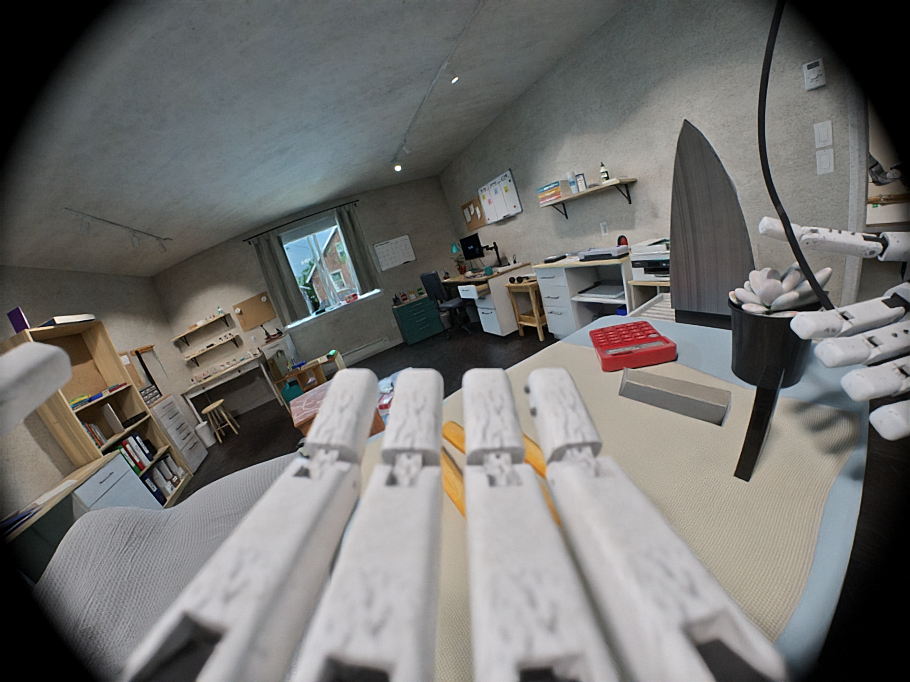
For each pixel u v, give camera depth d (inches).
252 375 141.95
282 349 131.81
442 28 42.79
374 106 67.90
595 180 75.78
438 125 94.00
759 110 4.54
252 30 28.25
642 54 43.14
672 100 44.15
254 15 25.81
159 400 80.94
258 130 56.25
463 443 9.23
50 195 31.32
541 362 14.34
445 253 175.74
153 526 6.59
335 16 32.29
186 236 92.64
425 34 43.62
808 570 2.43
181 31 22.21
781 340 5.63
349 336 161.73
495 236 140.36
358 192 146.01
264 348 127.86
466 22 42.16
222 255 123.84
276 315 142.17
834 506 2.92
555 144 81.59
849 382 2.63
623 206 71.63
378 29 38.72
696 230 10.48
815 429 4.39
